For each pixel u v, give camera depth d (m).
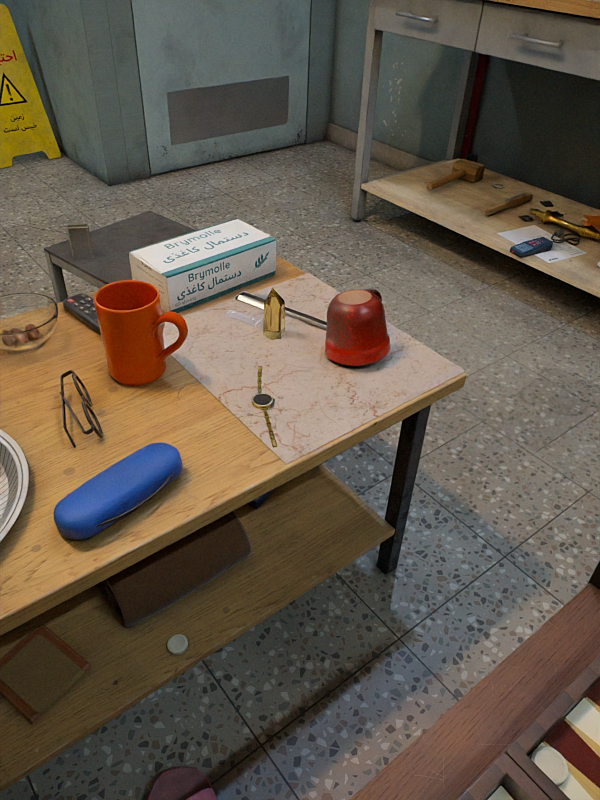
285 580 1.052
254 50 2.867
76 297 1.047
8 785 0.809
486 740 0.563
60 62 2.695
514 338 1.915
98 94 2.547
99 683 0.907
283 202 2.689
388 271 2.229
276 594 1.031
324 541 1.118
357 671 1.080
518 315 2.022
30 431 0.815
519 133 2.502
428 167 2.616
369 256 2.316
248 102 2.982
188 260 1.045
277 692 1.047
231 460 0.785
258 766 0.958
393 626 1.149
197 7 2.614
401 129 2.966
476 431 1.576
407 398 0.892
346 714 1.023
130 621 0.956
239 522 1.053
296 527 1.141
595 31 1.562
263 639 1.120
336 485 1.225
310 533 1.131
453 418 1.612
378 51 2.171
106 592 0.991
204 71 2.773
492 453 1.515
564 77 2.284
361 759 0.970
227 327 1.020
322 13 2.981
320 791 0.934
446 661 1.099
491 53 1.799
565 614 0.665
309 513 1.167
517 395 1.696
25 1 2.754
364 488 1.412
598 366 1.814
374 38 2.134
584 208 2.321
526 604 1.193
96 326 0.985
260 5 2.776
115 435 0.814
